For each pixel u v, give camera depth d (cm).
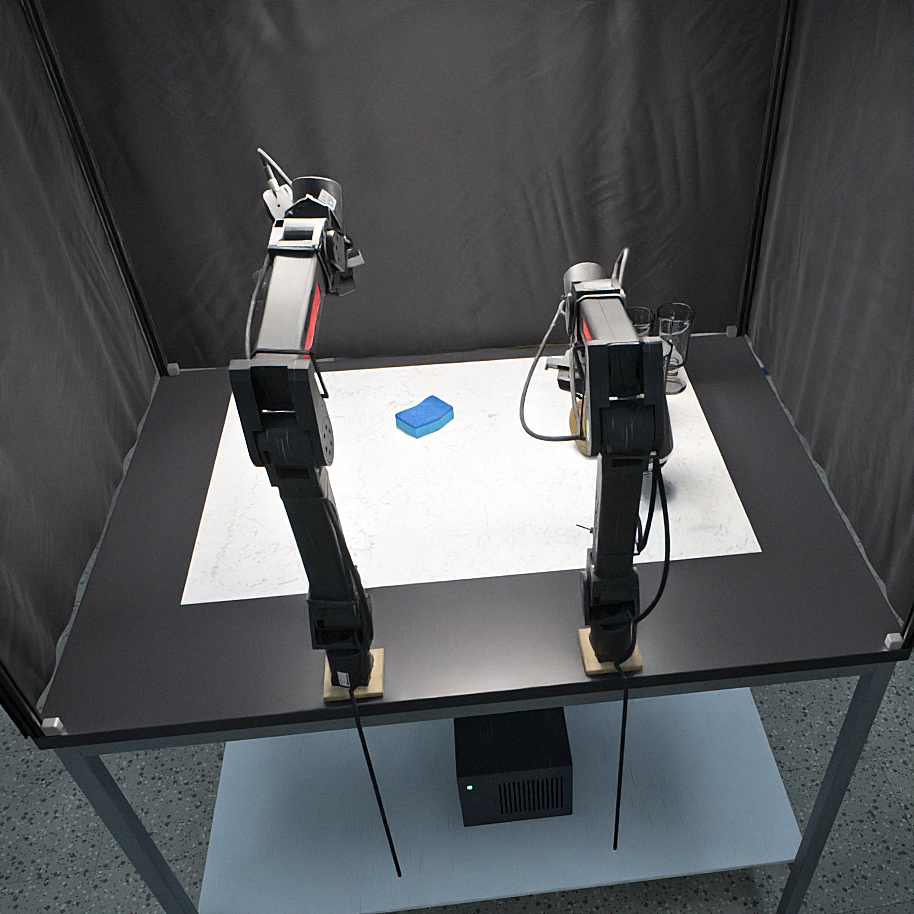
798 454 162.0
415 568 140.9
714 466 159.4
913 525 126.1
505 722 180.5
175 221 162.7
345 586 111.9
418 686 124.1
